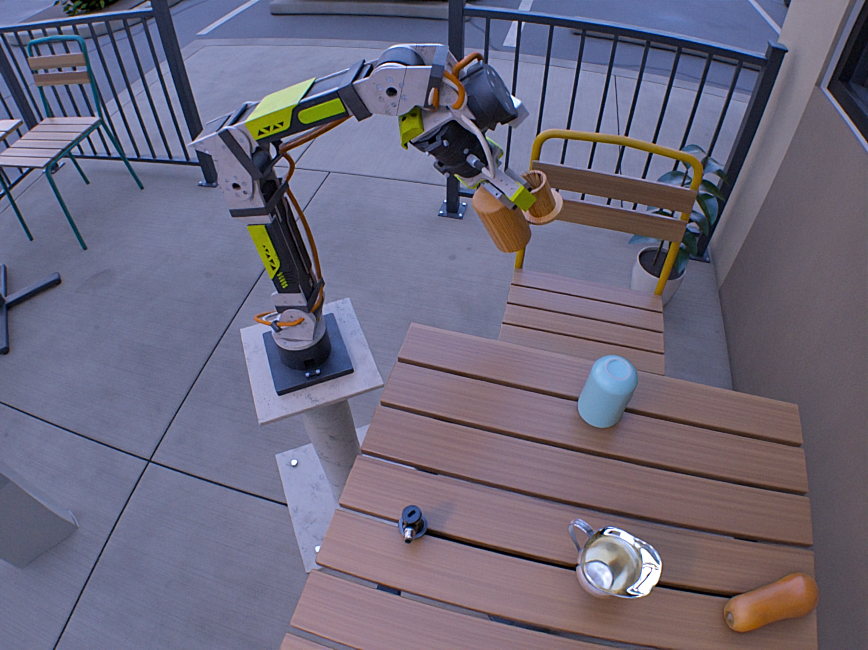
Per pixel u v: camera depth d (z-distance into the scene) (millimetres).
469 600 600
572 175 1160
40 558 1260
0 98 2165
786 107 1463
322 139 2691
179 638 1159
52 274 1986
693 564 616
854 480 893
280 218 709
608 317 1262
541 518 668
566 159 2557
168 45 1893
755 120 1587
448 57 539
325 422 1042
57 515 1248
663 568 616
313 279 830
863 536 816
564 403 784
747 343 1599
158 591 1235
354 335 982
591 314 1268
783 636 541
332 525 662
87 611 1178
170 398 1641
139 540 1325
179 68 1983
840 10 1112
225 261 2071
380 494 691
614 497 684
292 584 1271
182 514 1384
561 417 768
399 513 674
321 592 604
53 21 1877
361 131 2739
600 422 744
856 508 862
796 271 1324
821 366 1120
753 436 744
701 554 624
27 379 1677
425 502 684
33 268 2076
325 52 3537
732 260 1845
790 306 1335
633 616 578
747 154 1795
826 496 981
